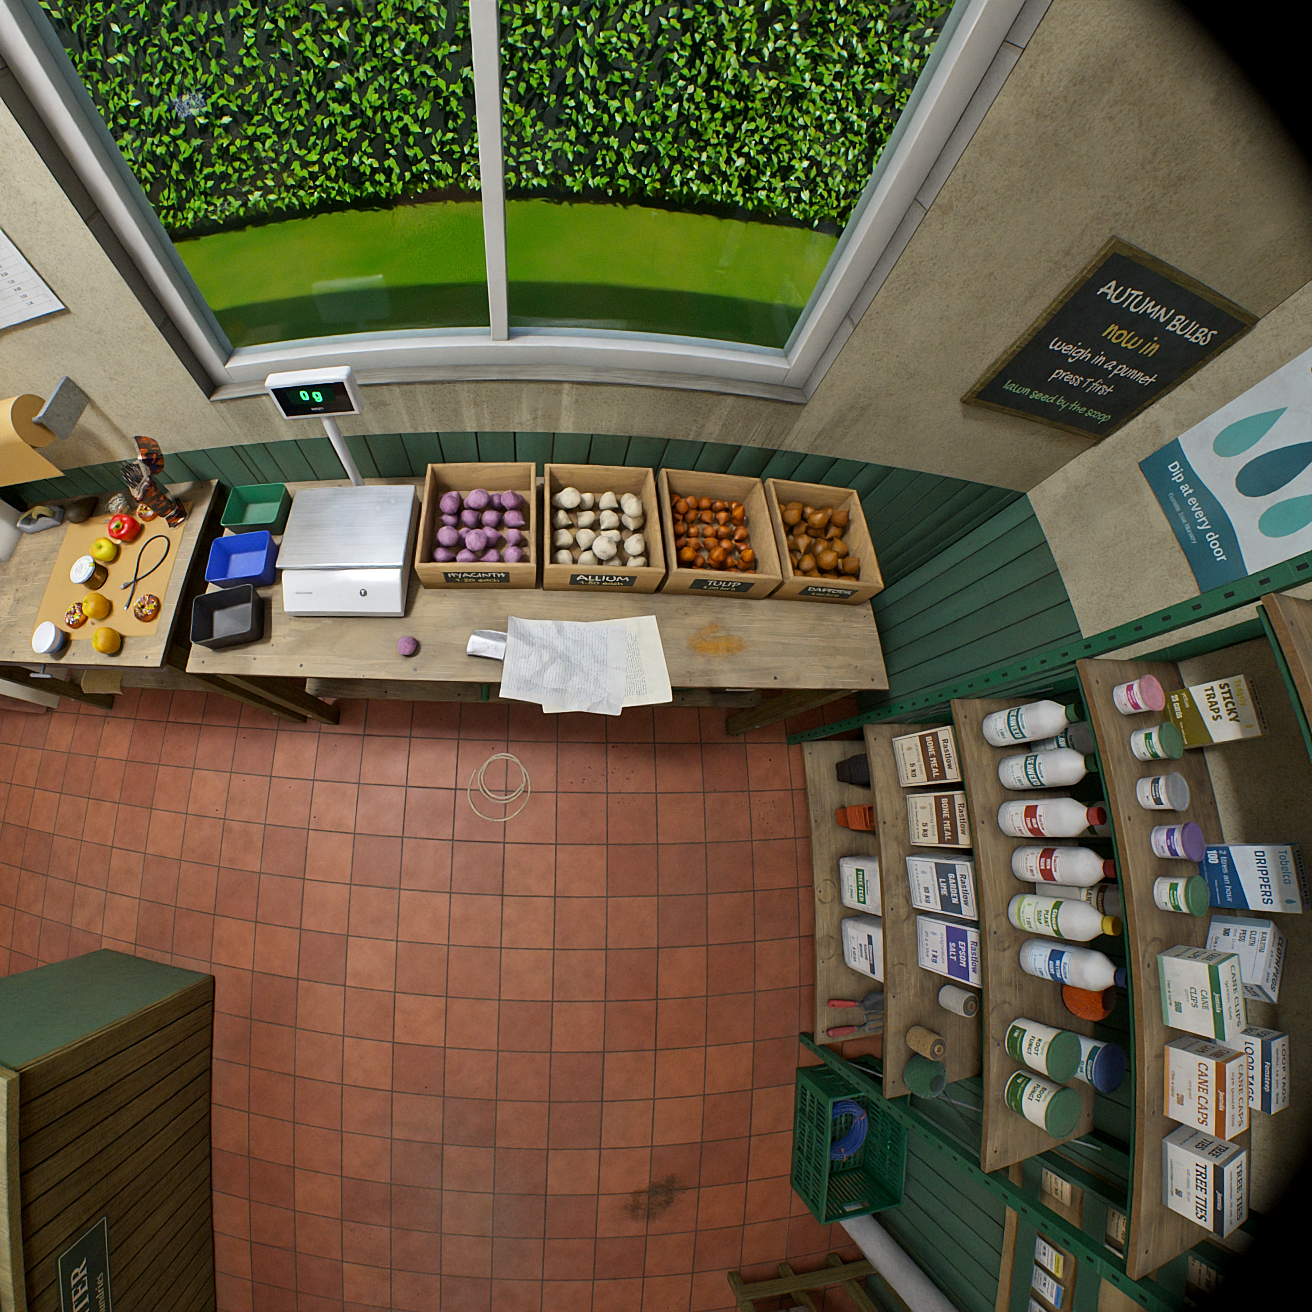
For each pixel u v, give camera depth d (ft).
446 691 5.300
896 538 4.312
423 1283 3.651
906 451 3.127
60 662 3.239
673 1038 4.697
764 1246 3.708
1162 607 2.158
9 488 3.596
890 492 3.634
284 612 3.488
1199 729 1.704
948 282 1.830
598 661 3.325
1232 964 1.167
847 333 2.322
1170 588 2.095
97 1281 2.173
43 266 1.763
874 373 2.514
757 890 5.239
